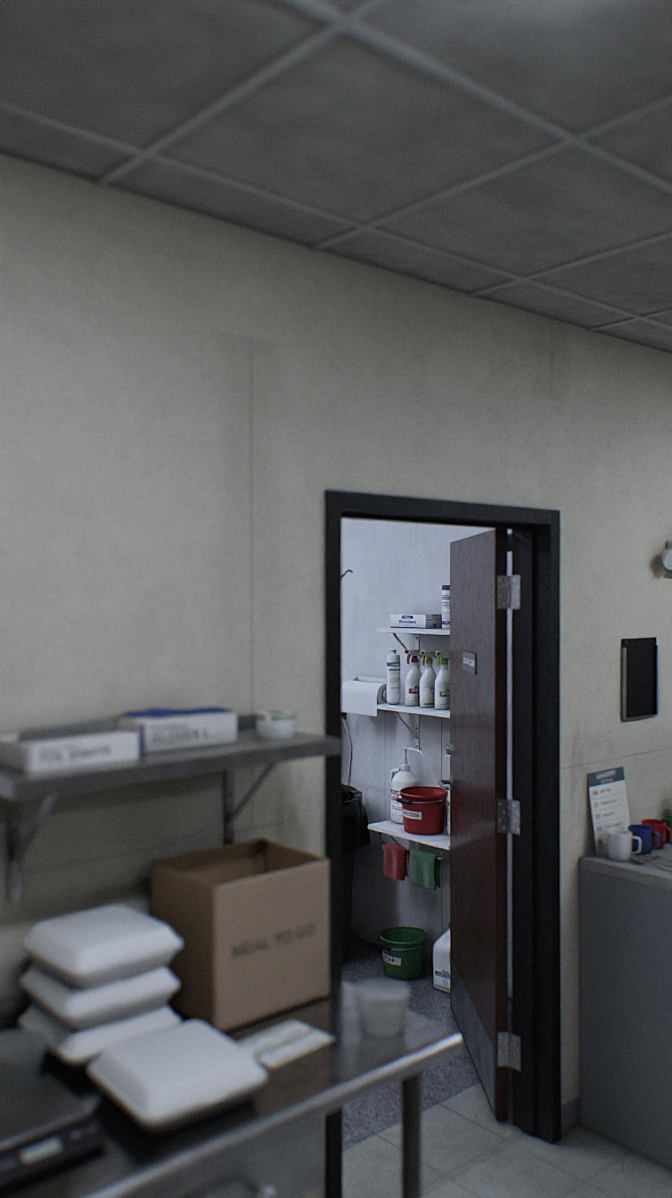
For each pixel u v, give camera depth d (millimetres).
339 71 1712
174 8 1531
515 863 3352
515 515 3108
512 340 3109
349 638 5220
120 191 2208
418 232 2465
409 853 4558
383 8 1531
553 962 3252
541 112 1859
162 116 1872
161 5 1524
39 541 2088
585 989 3343
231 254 2405
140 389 2243
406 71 1712
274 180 2157
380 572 5037
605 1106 3289
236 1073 1739
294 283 2533
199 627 2352
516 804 3345
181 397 2314
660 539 3684
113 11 1540
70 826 2139
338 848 2631
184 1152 1610
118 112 1857
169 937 1983
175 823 2313
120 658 2215
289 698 2533
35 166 2078
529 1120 3305
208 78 1735
